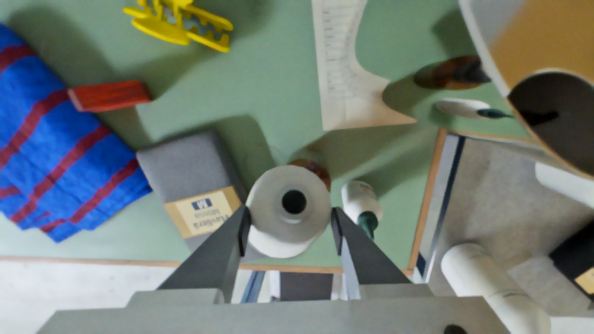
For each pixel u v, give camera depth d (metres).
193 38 0.302
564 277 0.579
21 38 0.324
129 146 0.384
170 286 0.101
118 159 0.372
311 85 0.355
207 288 0.102
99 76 0.344
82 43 0.328
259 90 0.356
